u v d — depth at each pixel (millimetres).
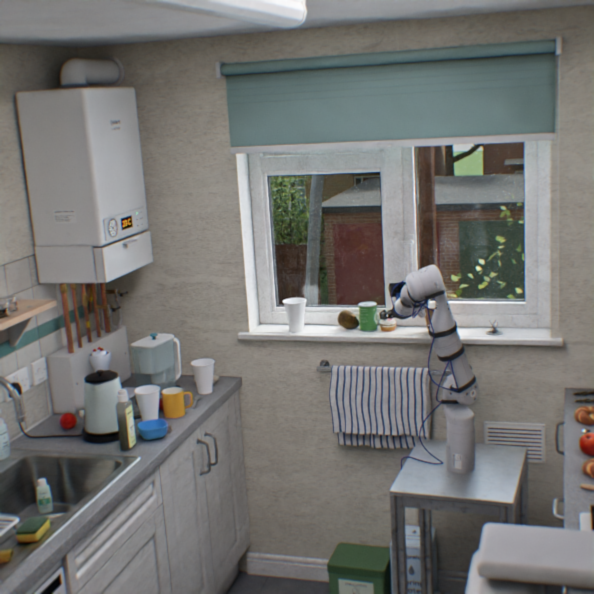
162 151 3603
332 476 3723
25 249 3262
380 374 3473
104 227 3227
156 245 3707
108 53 3572
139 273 3759
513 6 2933
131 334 3838
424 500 2886
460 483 2939
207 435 3381
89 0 2028
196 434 3308
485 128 3208
